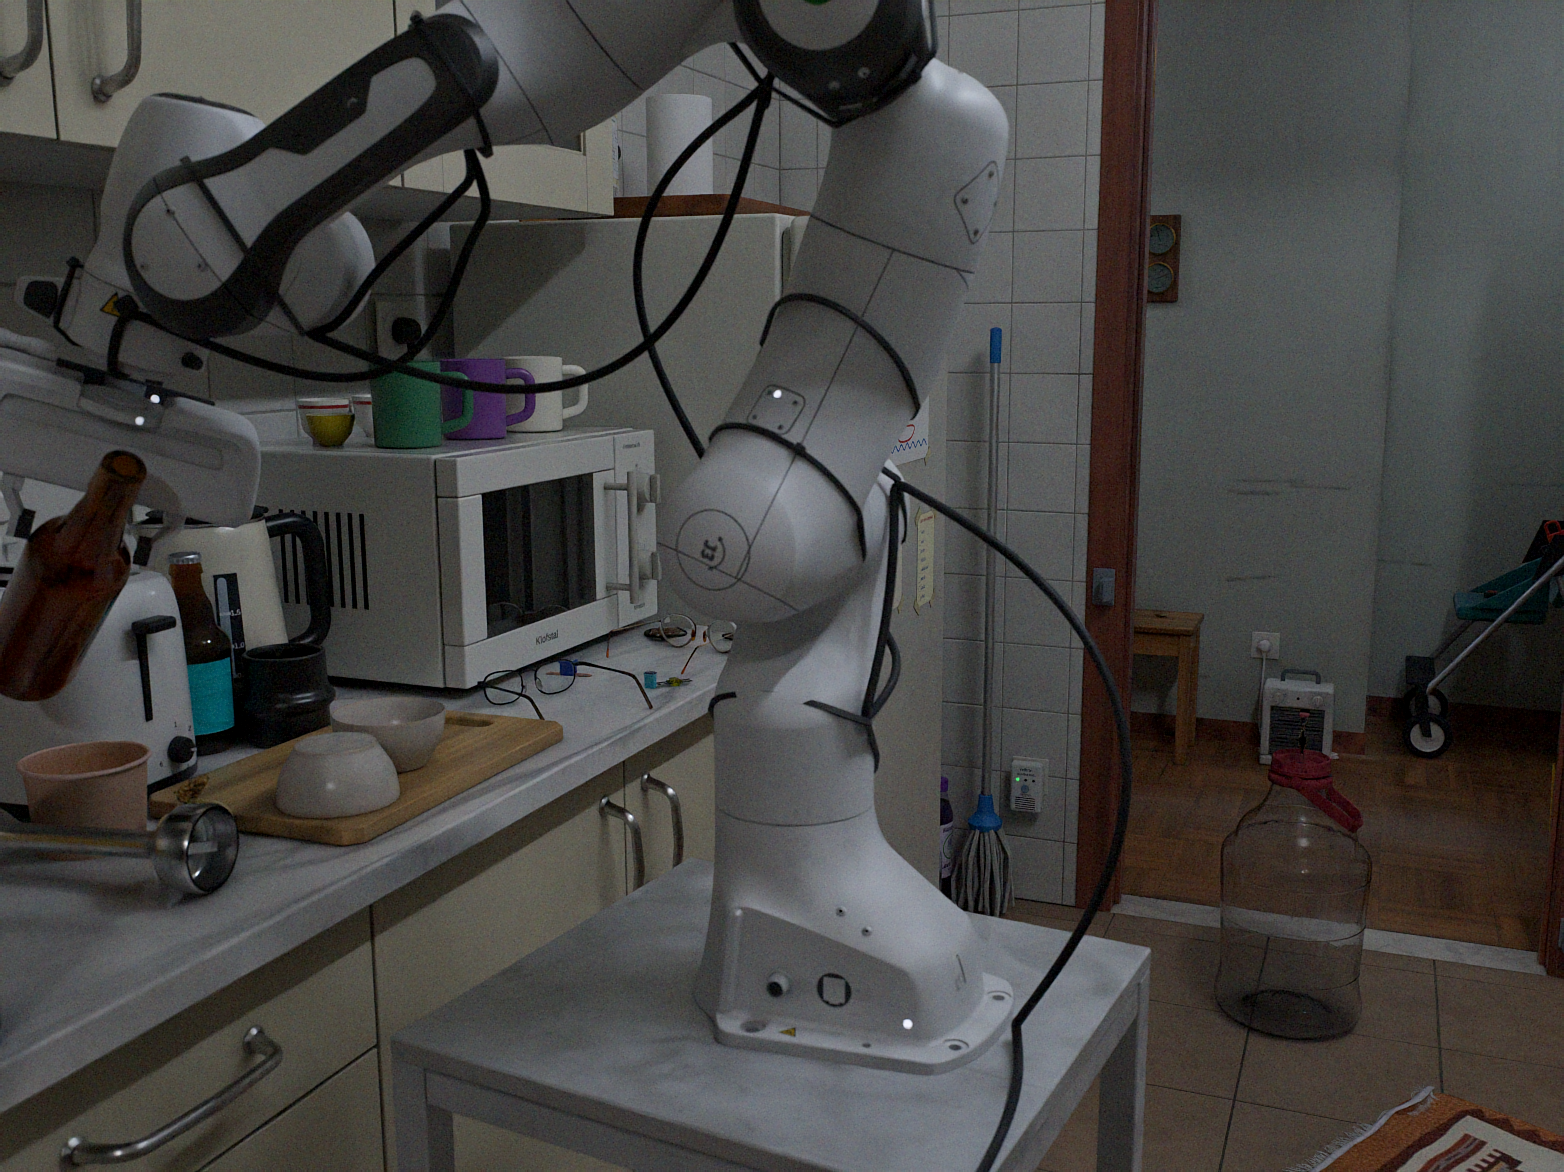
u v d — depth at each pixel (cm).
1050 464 319.3
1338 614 446.6
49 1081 85.5
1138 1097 111.2
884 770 227.2
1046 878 335.4
